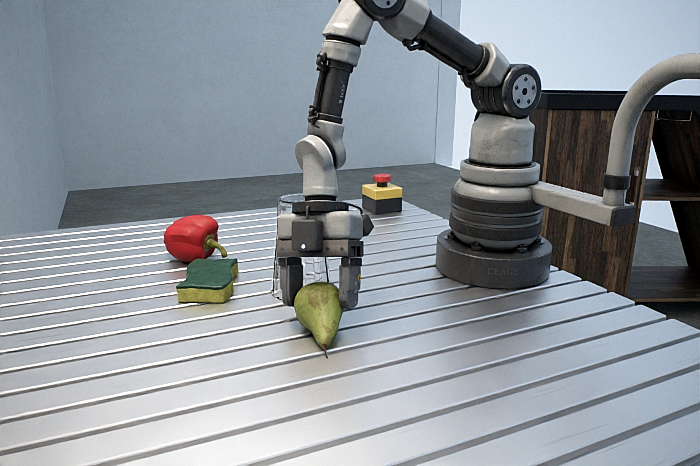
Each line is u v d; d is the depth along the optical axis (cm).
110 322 67.3
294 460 43.6
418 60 601.3
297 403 51.1
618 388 53.5
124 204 442.8
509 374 56.1
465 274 79.4
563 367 57.4
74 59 466.5
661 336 64.0
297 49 543.5
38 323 66.8
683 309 249.3
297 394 52.6
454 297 75.2
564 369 57.0
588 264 229.1
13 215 224.9
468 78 74.3
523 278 77.8
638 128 212.8
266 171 563.8
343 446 45.3
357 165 604.7
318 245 62.1
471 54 71.7
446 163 651.1
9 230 213.3
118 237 101.6
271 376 55.7
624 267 229.5
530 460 43.5
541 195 75.7
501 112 76.7
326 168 64.8
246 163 553.0
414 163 634.1
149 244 97.6
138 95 495.1
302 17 537.1
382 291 77.2
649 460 43.4
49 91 424.5
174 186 511.4
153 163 516.1
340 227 62.6
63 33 458.0
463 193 79.9
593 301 73.9
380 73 586.9
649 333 64.7
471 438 46.4
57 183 408.0
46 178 346.6
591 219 68.0
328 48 63.1
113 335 64.9
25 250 94.0
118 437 46.1
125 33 477.4
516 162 77.0
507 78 73.7
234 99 531.3
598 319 68.5
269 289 77.8
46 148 364.6
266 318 68.7
